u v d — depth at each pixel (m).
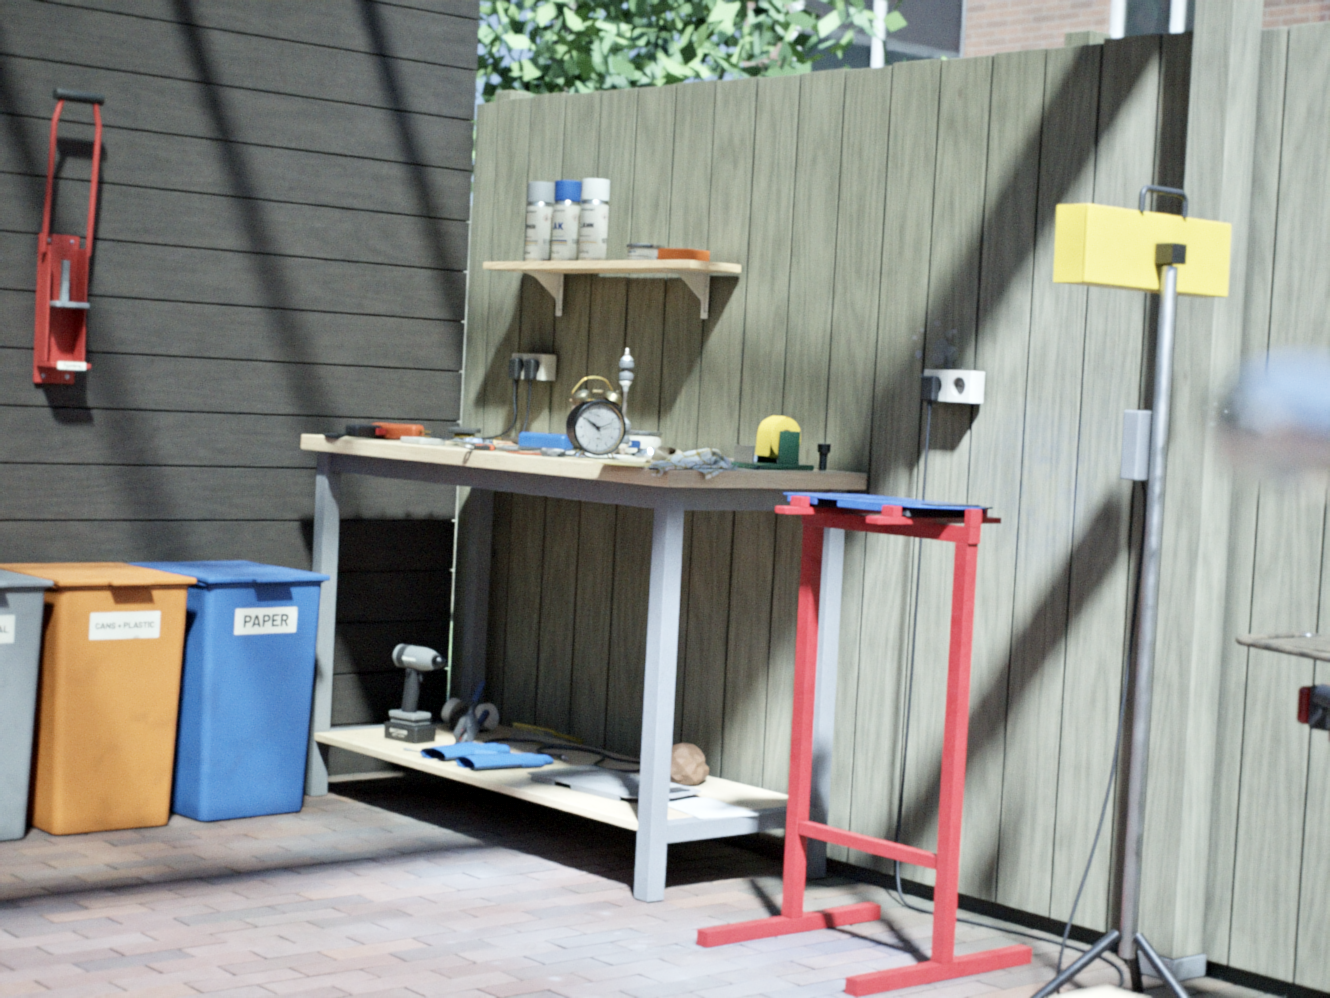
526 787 5.087
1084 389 4.583
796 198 5.214
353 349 5.952
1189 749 4.279
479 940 4.338
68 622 5.035
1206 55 4.252
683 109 5.512
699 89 5.469
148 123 5.524
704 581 5.443
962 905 4.848
